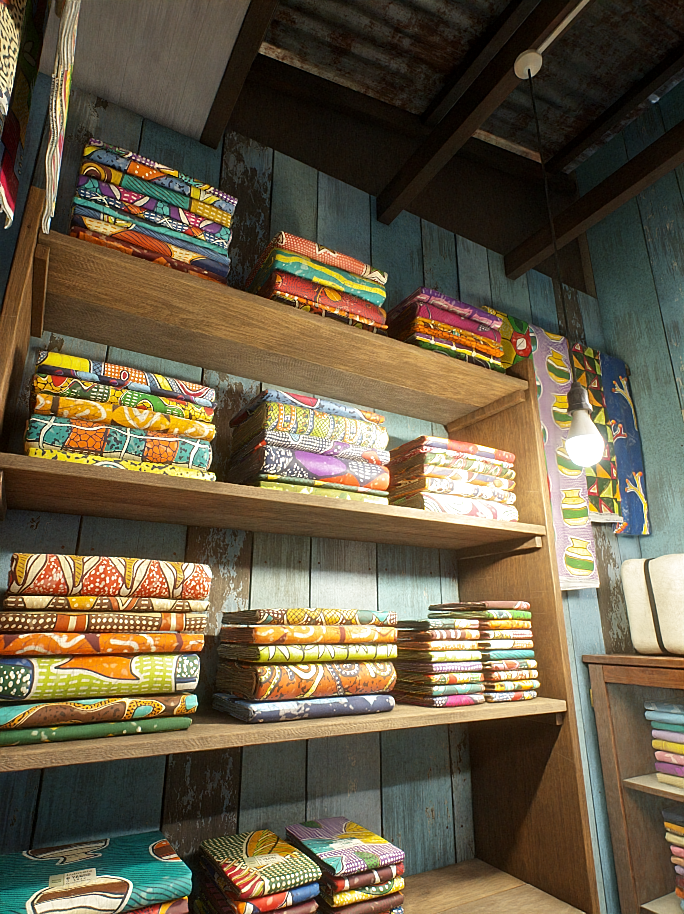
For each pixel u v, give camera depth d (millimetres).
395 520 1123
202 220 1078
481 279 1981
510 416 1455
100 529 1099
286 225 1574
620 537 1981
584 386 1941
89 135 1327
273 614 928
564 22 1190
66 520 1070
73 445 858
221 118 1424
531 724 1244
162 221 1040
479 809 1337
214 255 1069
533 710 1122
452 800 1343
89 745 719
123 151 1019
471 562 1496
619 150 2386
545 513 1305
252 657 916
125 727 778
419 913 1061
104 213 982
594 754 1621
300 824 1063
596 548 1894
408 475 1252
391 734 1303
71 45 503
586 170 2530
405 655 1151
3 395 798
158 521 1139
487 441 1516
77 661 779
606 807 1588
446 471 1233
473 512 1244
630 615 1687
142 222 1013
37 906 674
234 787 1094
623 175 1670
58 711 739
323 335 1158
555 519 1693
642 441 2080
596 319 2317
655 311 2118
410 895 1132
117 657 808
